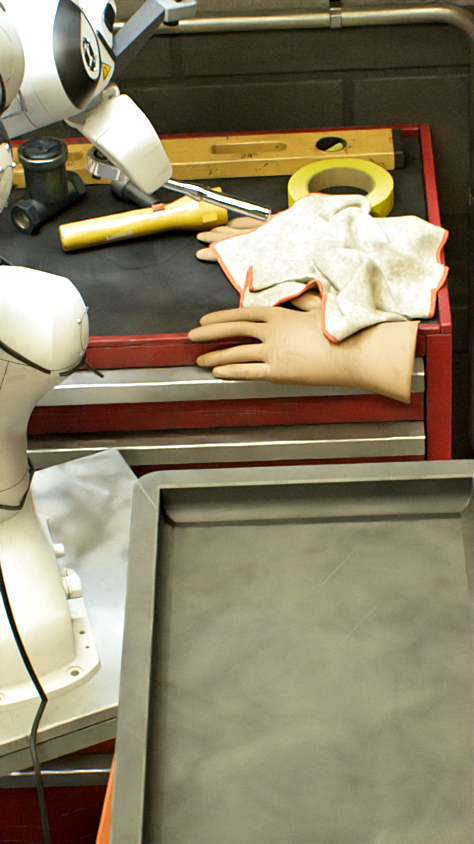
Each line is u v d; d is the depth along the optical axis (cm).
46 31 228.1
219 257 274.5
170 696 98.1
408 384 258.8
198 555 105.1
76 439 271.0
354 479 106.4
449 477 106.3
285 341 261.0
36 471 274.4
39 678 235.3
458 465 106.8
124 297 271.8
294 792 93.5
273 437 269.5
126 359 265.8
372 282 263.5
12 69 206.0
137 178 243.6
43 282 222.0
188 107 297.1
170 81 295.0
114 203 287.9
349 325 258.8
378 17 287.2
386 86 295.3
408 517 106.5
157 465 273.9
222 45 292.2
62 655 235.8
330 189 288.0
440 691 97.6
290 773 94.3
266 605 102.3
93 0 246.4
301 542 105.5
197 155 291.1
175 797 93.6
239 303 269.7
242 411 269.5
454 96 296.0
